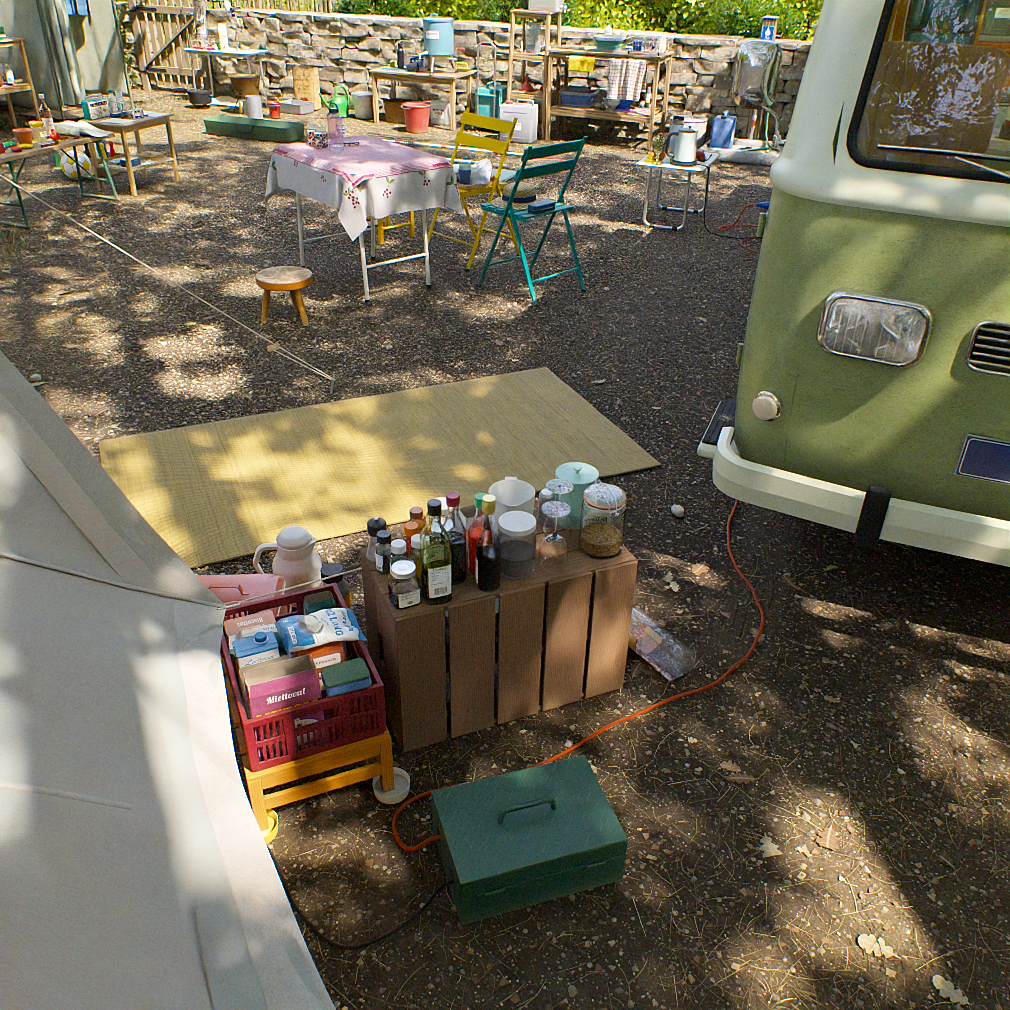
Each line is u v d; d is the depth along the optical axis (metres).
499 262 5.139
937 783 2.210
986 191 2.049
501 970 1.787
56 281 5.145
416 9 10.717
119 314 4.733
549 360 4.350
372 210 4.603
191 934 1.197
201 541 2.994
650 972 1.790
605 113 8.621
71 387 3.987
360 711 2.009
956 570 2.959
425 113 9.029
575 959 1.808
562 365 4.303
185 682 1.633
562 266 5.579
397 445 3.578
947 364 2.208
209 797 1.423
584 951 1.820
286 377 4.127
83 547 1.770
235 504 3.190
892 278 2.181
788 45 8.297
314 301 4.964
